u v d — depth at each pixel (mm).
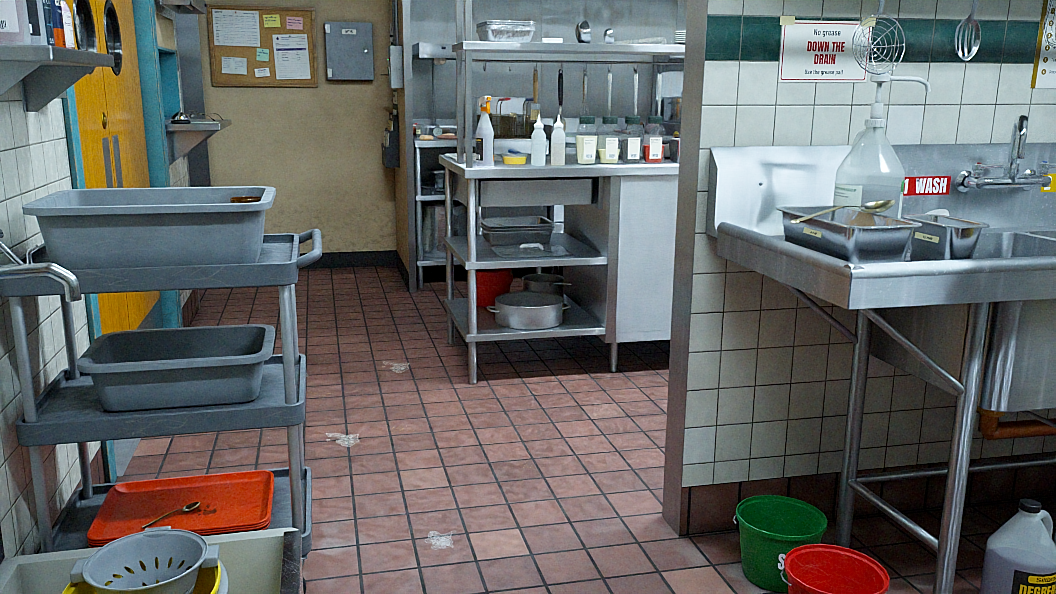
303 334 4445
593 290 3926
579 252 3815
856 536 2477
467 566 2306
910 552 2395
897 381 2512
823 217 2052
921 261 1699
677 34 3685
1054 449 2696
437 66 5922
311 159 5882
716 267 2303
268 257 2091
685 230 2320
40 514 1939
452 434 3177
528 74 6071
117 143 3354
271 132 5786
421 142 5265
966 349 1849
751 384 2408
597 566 2310
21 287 1807
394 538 2446
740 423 2428
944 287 1706
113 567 1739
